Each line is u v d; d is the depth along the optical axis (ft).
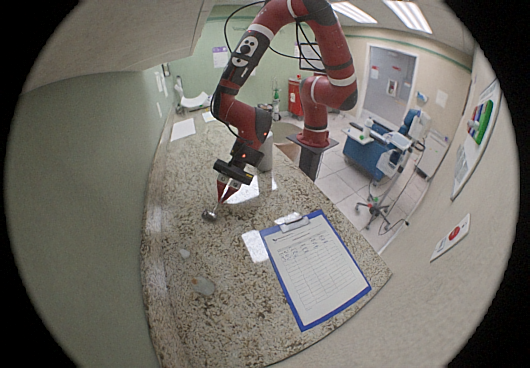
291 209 1.736
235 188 1.809
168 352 0.511
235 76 1.248
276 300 1.052
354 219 4.887
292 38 7.862
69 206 0.392
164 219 1.665
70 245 0.324
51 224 0.229
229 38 6.667
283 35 7.539
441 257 0.442
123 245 0.829
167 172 2.353
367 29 5.896
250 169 2.287
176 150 2.883
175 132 3.633
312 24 0.807
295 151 6.500
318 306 0.964
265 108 9.109
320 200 1.807
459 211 0.525
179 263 1.281
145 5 0.188
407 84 7.945
